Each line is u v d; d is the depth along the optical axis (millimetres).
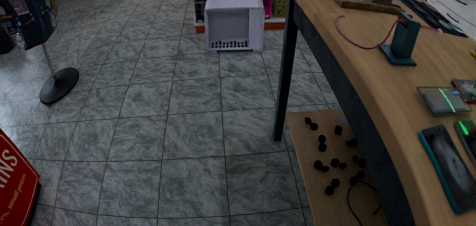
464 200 222
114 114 1579
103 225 1045
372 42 498
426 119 339
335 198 954
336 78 613
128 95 1709
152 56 2049
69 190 1155
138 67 1943
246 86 1769
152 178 1260
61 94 1701
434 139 299
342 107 592
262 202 1180
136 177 1259
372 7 624
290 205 1167
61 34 2588
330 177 1024
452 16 1494
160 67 1935
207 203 1174
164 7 2805
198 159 1351
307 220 1109
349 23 557
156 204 1158
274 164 1332
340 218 891
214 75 1855
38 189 1097
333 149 1125
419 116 344
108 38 2333
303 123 1237
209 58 2010
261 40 2007
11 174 859
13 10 1140
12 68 2140
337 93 614
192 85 1777
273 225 1097
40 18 1245
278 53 2065
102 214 1087
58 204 1076
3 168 817
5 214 796
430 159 285
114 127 1499
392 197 384
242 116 1572
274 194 1210
